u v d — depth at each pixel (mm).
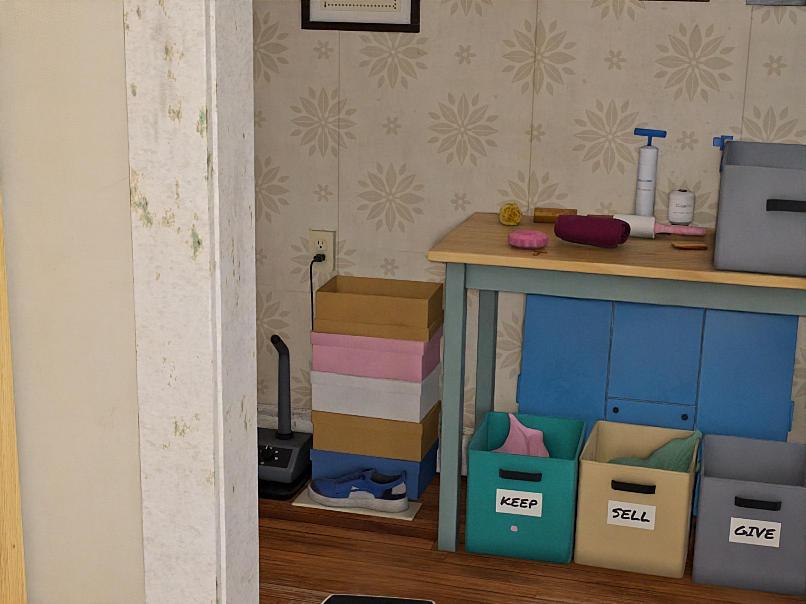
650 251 2914
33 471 1770
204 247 1594
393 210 3447
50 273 1684
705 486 2887
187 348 1636
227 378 1670
